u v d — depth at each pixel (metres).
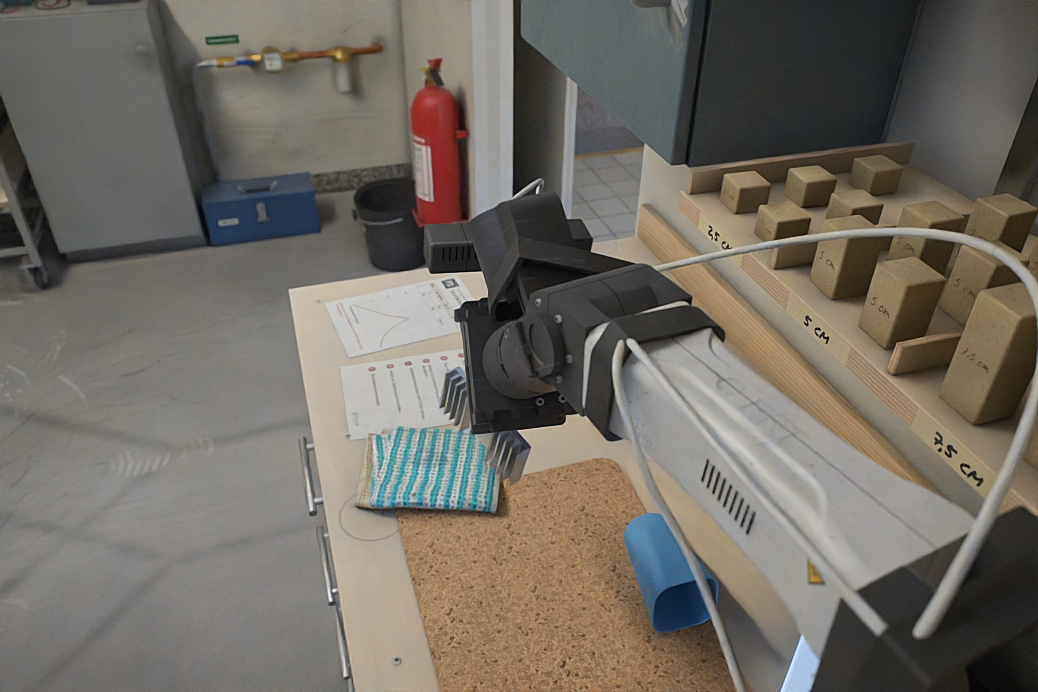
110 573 1.890
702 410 0.350
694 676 0.708
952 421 0.464
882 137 0.801
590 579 0.792
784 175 0.725
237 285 2.931
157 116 2.786
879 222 0.666
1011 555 0.274
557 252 0.481
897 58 0.753
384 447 0.930
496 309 0.519
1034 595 0.257
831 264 0.560
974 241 0.366
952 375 0.468
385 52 3.295
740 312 1.094
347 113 3.387
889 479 0.310
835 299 0.569
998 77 0.671
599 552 0.819
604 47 0.841
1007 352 0.430
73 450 2.226
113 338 2.657
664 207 1.297
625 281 0.438
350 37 3.220
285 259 3.087
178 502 2.073
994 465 0.435
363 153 3.507
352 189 3.584
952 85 0.717
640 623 0.751
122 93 2.711
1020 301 0.430
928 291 0.498
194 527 2.006
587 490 0.888
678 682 0.703
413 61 3.140
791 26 0.700
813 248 0.601
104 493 2.096
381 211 3.100
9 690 1.651
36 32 2.537
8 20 2.497
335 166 3.501
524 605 0.767
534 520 0.853
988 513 0.261
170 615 1.799
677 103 0.714
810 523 0.297
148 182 2.901
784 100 0.741
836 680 0.274
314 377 1.054
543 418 0.603
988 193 0.700
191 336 2.670
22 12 2.556
